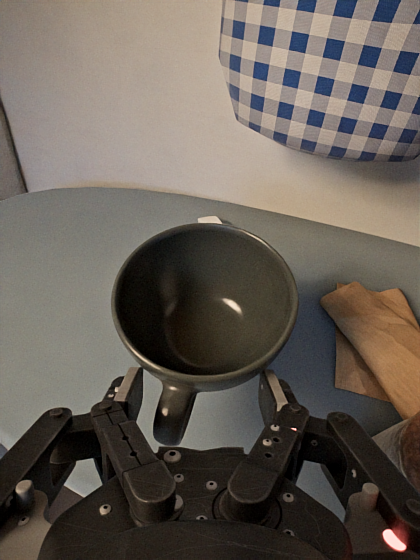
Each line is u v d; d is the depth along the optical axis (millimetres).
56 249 363
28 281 327
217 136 418
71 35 381
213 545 56
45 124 474
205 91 386
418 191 391
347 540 87
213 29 340
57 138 485
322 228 437
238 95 282
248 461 106
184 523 61
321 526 90
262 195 454
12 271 334
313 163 406
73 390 255
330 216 446
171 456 114
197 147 435
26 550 87
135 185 502
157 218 420
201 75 375
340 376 281
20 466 105
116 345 286
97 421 132
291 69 235
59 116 459
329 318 329
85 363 272
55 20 376
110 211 421
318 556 62
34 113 466
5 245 360
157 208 435
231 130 408
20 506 96
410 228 425
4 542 89
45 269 341
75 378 262
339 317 313
